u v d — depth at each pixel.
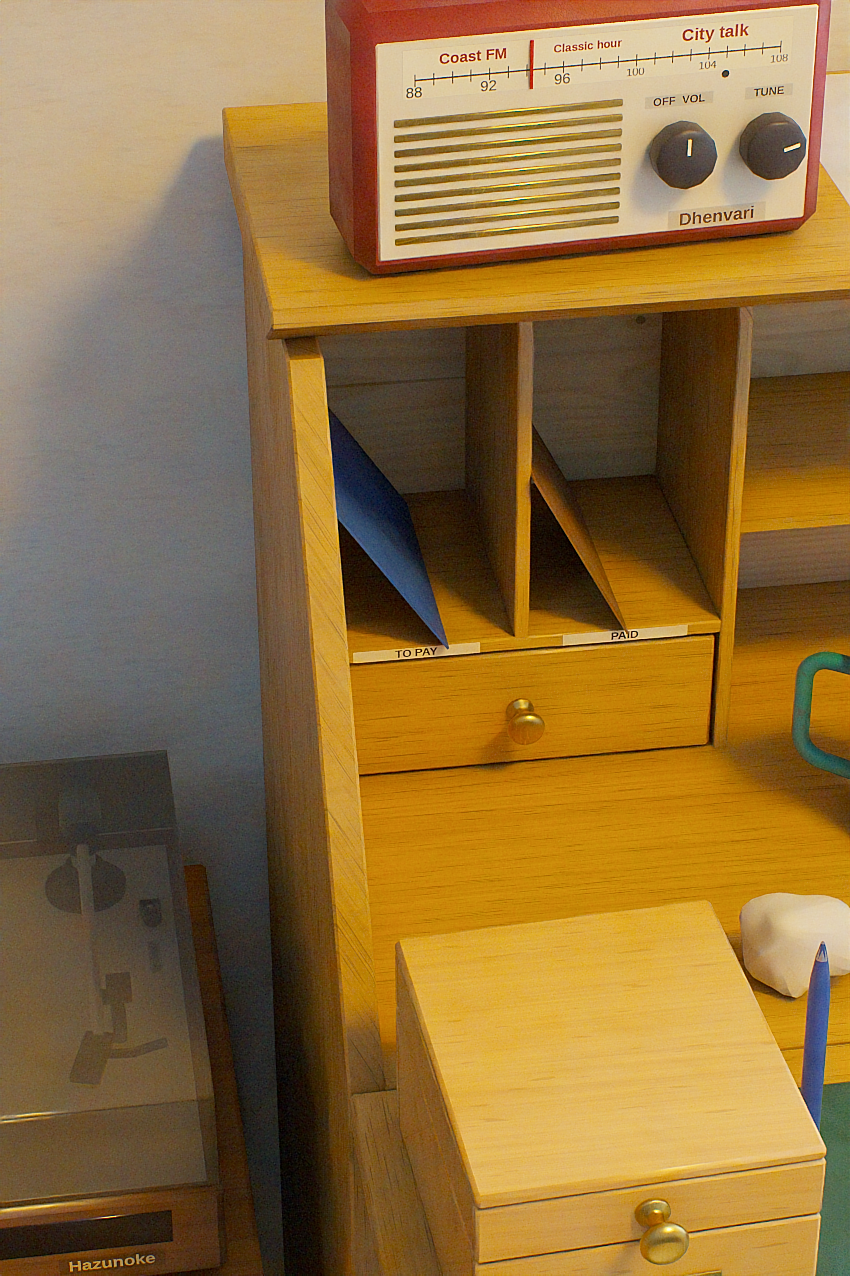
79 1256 1.509
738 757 1.641
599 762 1.637
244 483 1.745
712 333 1.566
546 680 1.607
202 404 1.712
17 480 1.721
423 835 1.578
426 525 1.692
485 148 1.370
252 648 1.807
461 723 1.613
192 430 1.721
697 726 1.639
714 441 1.582
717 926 1.335
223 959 1.933
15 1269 1.507
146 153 1.624
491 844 1.571
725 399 1.549
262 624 1.730
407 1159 1.361
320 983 1.517
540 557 1.661
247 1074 1.989
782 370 1.720
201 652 1.803
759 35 1.374
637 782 1.620
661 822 1.588
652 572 1.646
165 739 1.833
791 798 1.606
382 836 1.578
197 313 1.681
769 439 1.654
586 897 1.531
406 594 1.559
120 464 1.725
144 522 1.749
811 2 1.373
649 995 1.293
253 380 1.637
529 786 1.617
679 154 1.377
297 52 1.606
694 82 1.379
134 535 1.752
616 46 1.360
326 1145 1.568
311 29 1.601
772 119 1.385
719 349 1.553
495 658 1.594
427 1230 1.321
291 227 1.457
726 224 1.424
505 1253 1.203
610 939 1.327
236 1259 1.558
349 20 1.344
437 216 1.384
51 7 1.572
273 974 1.902
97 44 1.587
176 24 1.588
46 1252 1.504
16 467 1.716
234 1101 1.666
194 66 1.602
